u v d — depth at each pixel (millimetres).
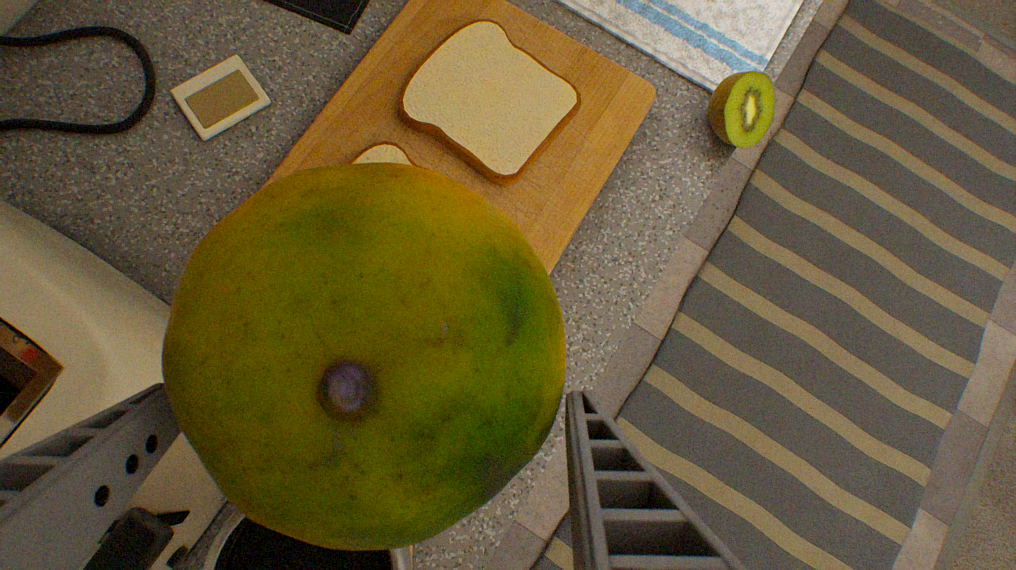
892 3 1717
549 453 442
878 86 1634
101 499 107
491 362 106
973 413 1434
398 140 469
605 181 485
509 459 114
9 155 464
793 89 1616
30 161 464
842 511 1345
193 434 109
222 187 472
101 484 108
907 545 1345
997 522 1374
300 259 103
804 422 1388
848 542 1329
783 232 1502
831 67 1630
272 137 485
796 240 1499
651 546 90
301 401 100
